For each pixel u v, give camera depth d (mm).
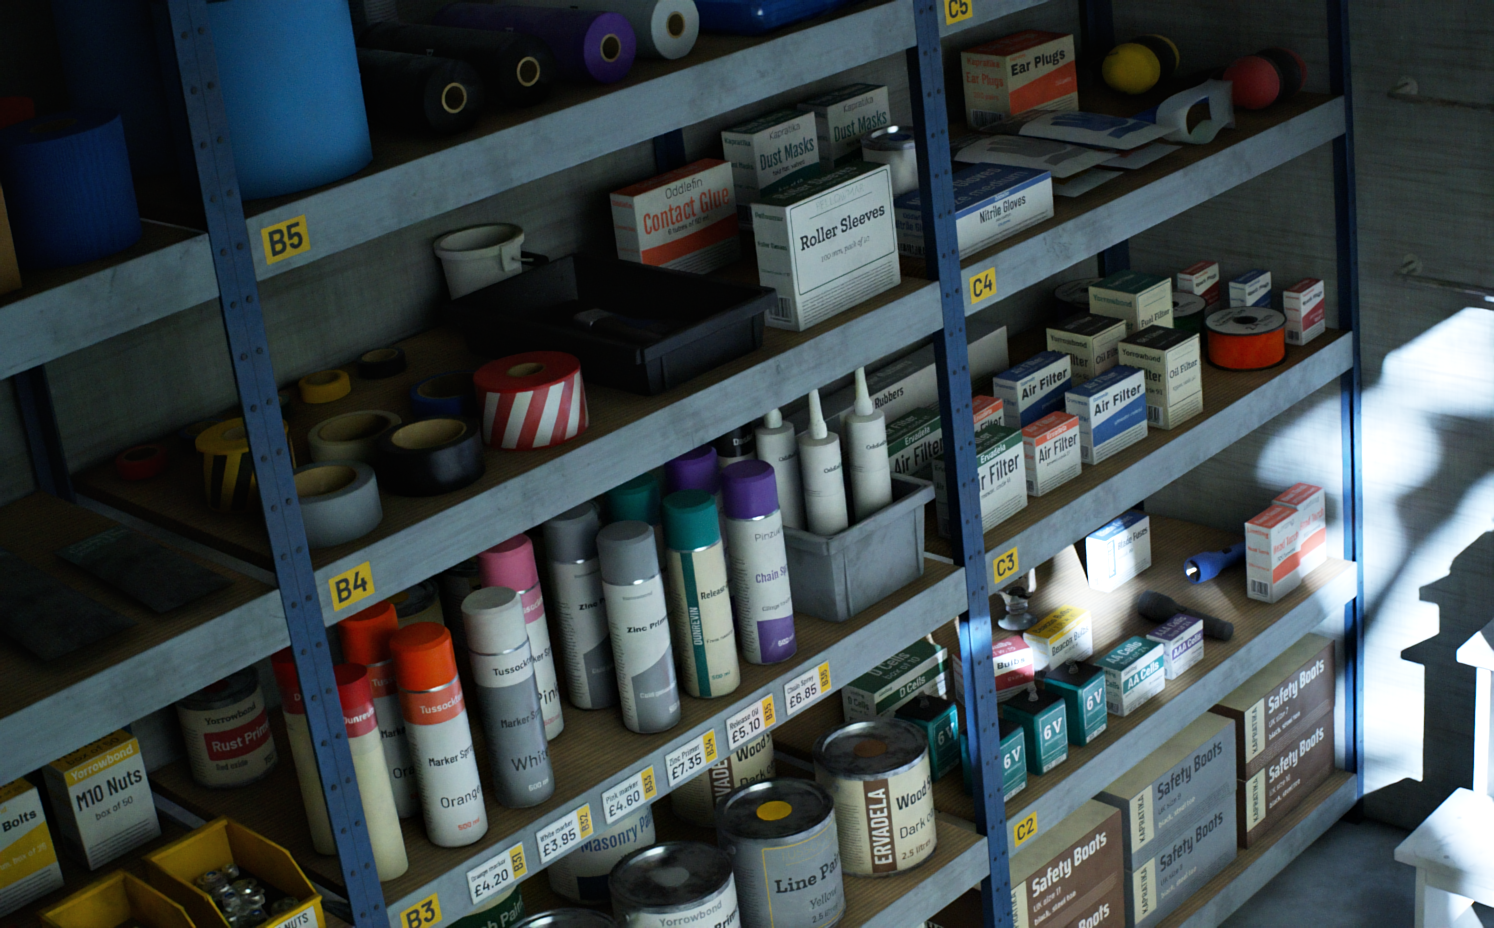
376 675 2410
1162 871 3485
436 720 2349
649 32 2437
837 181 2687
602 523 3130
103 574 2180
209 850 2351
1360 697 3795
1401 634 3707
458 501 2296
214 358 2623
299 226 2084
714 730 2622
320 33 2093
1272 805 3707
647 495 2655
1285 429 3738
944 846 3051
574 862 2988
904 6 2644
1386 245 3480
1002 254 2859
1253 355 3439
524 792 2461
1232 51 3558
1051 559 3847
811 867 2848
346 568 2194
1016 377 3243
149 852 2453
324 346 2737
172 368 2582
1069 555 3854
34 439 2443
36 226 1960
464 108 2258
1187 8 3589
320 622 2180
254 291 2059
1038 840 3304
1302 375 3460
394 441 2356
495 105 2358
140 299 1972
